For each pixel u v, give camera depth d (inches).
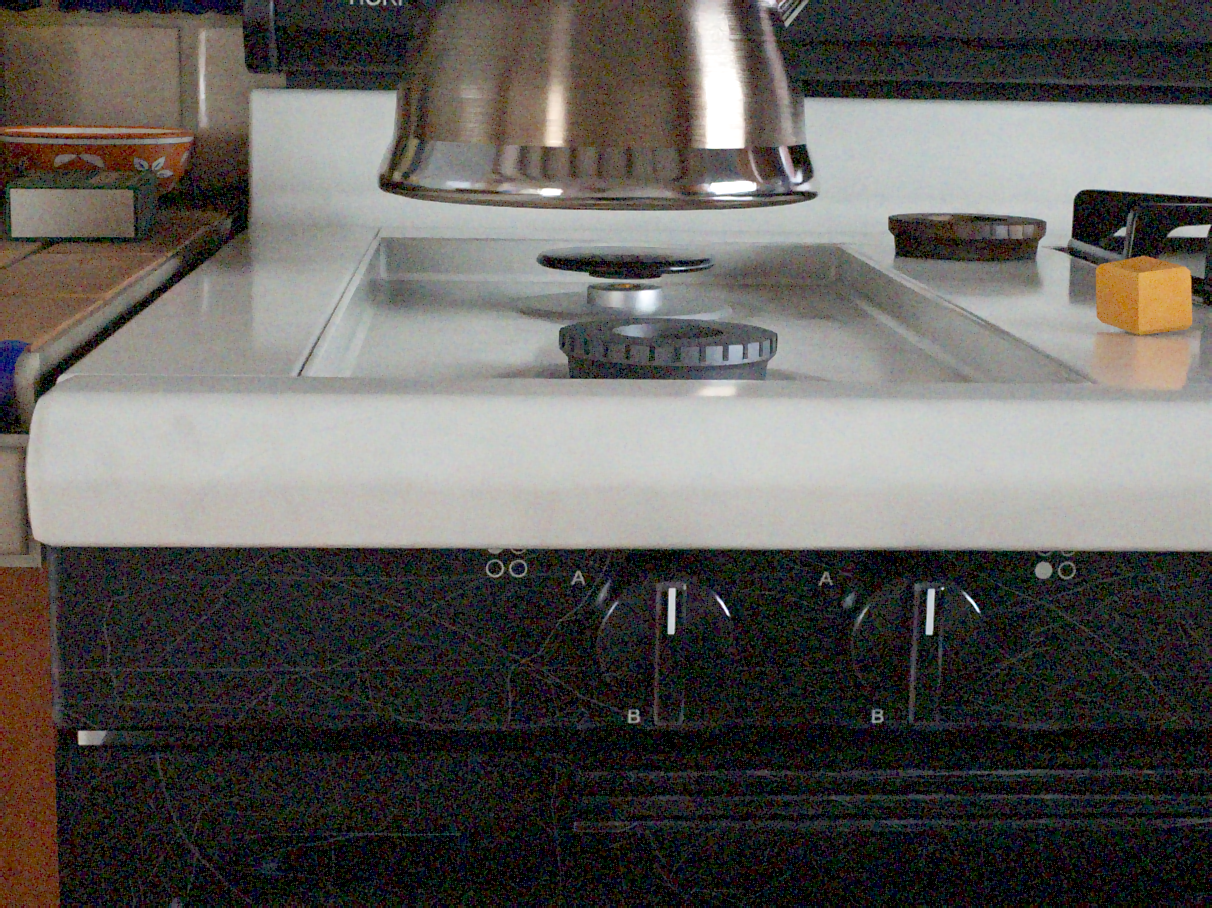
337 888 25.99
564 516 24.74
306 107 47.71
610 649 24.94
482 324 38.14
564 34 36.57
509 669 25.73
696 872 26.22
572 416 24.86
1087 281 38.90
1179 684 26.25
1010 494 24.93
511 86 36.72
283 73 50.77
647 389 25.73
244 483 24.37
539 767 25.85
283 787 25.72
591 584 25.59
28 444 24.55
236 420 24.58
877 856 26.32
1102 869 26.52
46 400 24.67
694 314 39.24
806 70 47.77
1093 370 27.96
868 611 25.03
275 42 46.67
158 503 24.41
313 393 25.01
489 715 25.82
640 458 24.66
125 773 25.57
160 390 25.01
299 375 26.55
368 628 25.53
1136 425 25.22
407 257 45.07
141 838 25.73
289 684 25.60
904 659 25.06
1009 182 48.84
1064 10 47.41
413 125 38.34
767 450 24.79
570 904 26.20
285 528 24.62
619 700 25.88
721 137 37.11
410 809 25.86
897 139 48.57
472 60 37.18
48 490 24.27
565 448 24.65
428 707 25.76
